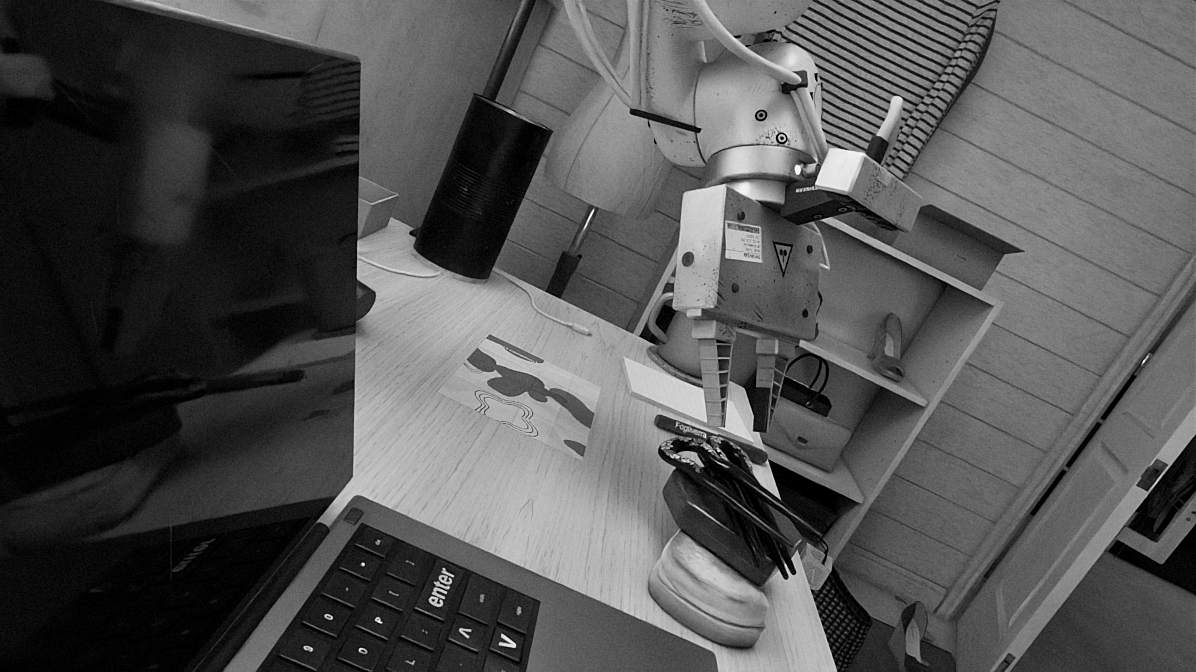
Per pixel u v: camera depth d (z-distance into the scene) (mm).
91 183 172
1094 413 2234
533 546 441
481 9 1488
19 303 156
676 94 512
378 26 1074
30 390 162
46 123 157
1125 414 2089
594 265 2265
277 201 264
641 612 429
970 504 2360
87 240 173
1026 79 2024
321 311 315
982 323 1854
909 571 2437
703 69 522
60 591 179
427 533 381
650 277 2259
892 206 460
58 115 160
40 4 152
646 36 487
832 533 2106
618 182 1575
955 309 2021
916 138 1888
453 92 1565
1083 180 2079
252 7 350
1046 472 2293
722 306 460
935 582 2441
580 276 2279
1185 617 3815
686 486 490
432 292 780
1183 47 1971
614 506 532
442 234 845
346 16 969
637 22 482
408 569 347
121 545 200
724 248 463
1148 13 1957
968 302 1970
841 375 2238
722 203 463
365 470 434
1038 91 2029
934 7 1806
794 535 499
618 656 361
